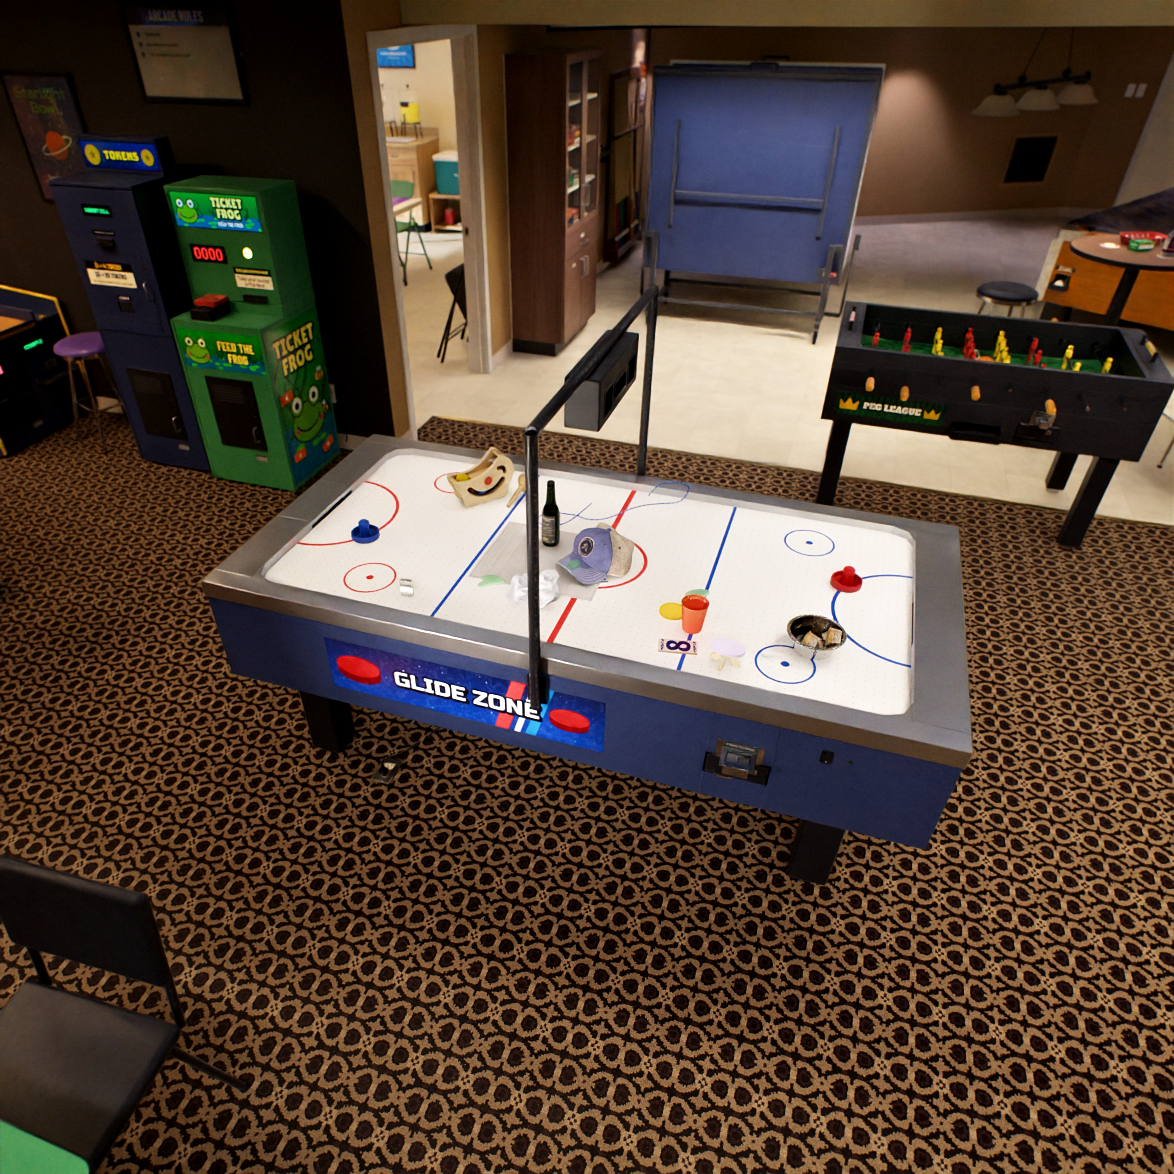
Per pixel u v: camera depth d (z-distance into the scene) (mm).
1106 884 2615
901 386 3908
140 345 4437
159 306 4236
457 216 9590
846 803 2242
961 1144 2037
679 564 2695
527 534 2018
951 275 7926
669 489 3028
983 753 3061
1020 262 8274
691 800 2905
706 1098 2129
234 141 4143
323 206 4192
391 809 2886
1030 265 8186
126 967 1769
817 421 5335
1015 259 8363
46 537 4311
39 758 3084
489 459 3221
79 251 4198
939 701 2139
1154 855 2699
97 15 3998
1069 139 9326
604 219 7857
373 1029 2280
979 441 3878
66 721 3237
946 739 2033
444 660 2442
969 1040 2236
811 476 4752
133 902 1644
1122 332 4031
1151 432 3662
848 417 4081
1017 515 4401
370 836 2796
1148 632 3613
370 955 2454
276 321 4156
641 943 2477
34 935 1810
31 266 5053
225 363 4255
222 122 4105
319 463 4790
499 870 2686
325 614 2491
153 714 3265
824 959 2428
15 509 4544
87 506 4561
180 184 3997
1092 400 3666
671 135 5963
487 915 2557
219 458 4670
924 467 4834
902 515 4407
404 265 7629
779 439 5130
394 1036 2264
